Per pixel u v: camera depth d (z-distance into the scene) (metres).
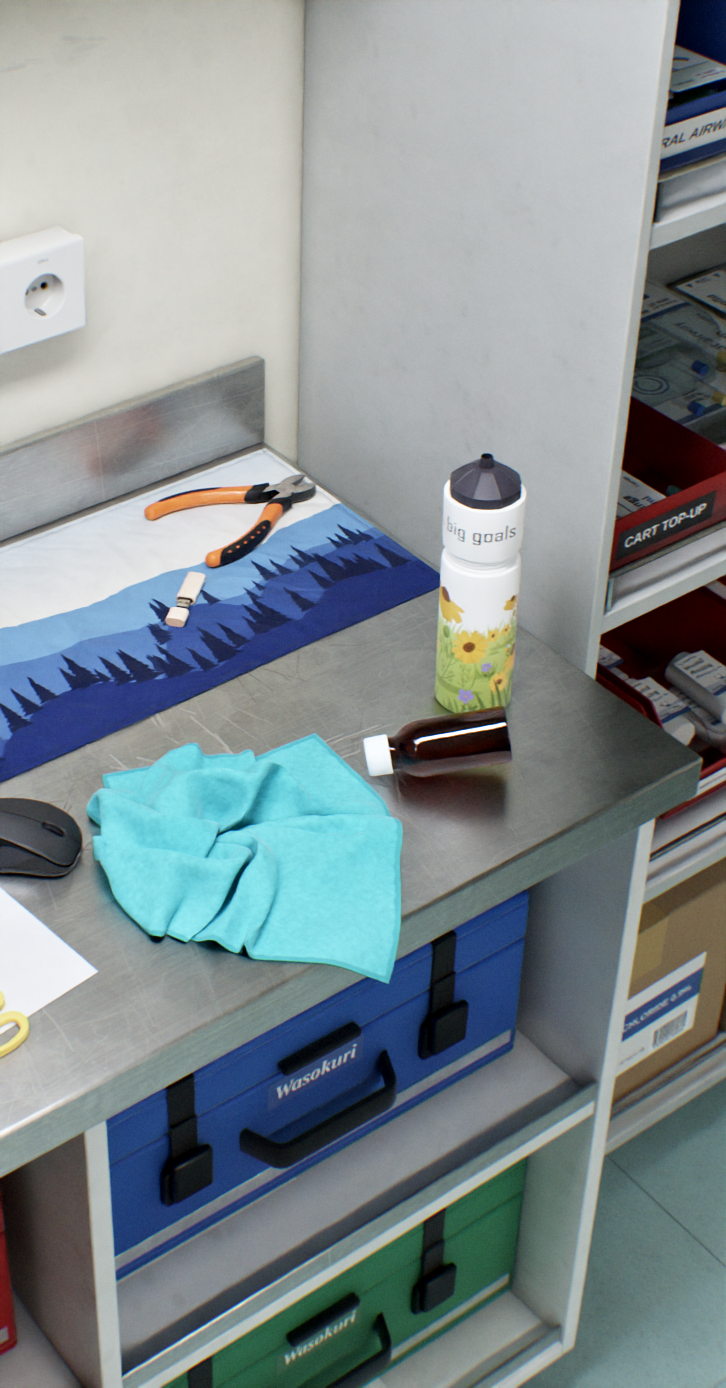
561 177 1.573
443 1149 1.795
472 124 1.638
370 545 1.830
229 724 1.625
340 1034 1.684
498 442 1.754
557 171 1.574
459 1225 1.955
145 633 1.722
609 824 1.554
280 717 1.632
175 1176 1.620
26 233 1.711
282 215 1.872
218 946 1.426
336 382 1.930
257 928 1.423
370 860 1.485
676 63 1.650
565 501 1.706
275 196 1.856
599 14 1.479
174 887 1.439
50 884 1.477
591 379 1.625
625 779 1.570
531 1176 1.985
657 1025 2.249
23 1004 1.381
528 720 1.629
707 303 2.170
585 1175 1.900
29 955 1.418
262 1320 1.672
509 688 1.634
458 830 1.523
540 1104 1.836
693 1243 2.277
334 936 1.430
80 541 1.836
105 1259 1.484
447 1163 1.783
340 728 1.621
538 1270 2.038
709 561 1.809
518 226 1.635
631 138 1.496
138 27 1.679
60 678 1.672
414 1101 1.822
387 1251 1.895
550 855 1.525
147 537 1.841
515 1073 1.865
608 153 1.521
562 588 1.750
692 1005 2.279
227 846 1.473
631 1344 2.173
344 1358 1.945
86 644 1.710
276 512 1.850
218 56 1.742
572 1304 2.015
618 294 1.565
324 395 1.955
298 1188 1.762
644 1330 2.187
